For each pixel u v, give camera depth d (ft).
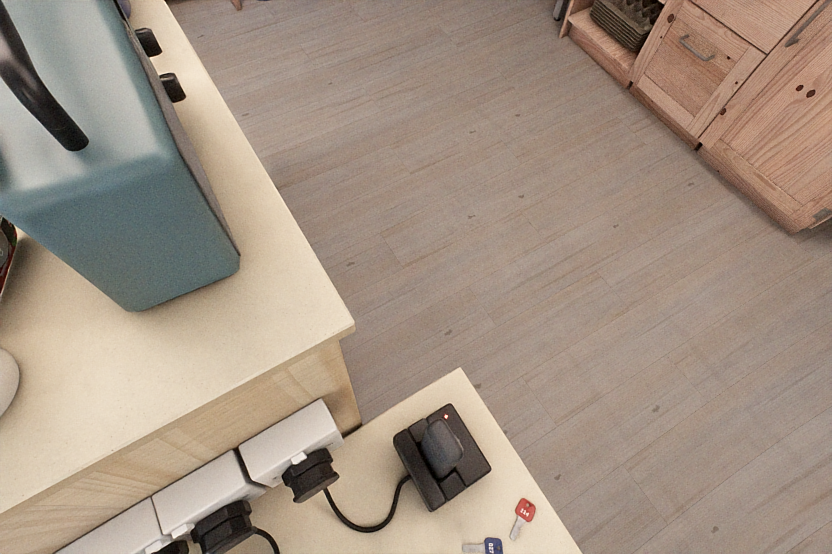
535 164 6.657
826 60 5.104
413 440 2.035
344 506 2.053
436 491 1.943
